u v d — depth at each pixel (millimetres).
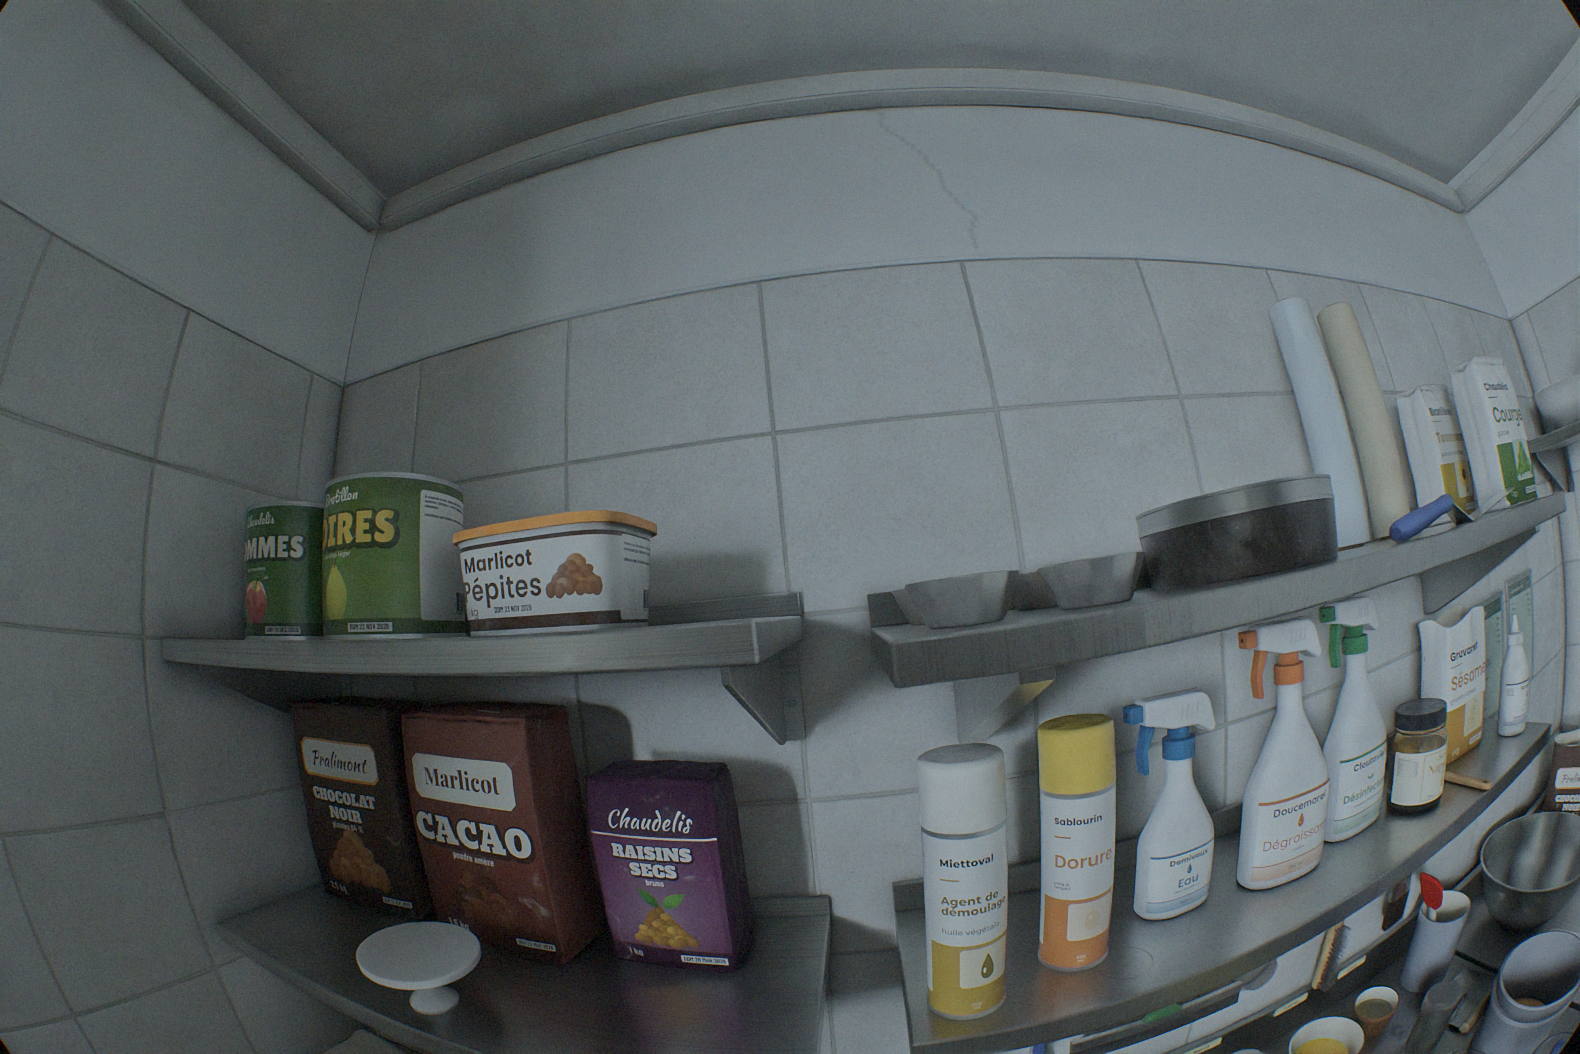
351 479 429
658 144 727
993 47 646
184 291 397
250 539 454
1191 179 633
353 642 330
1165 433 581
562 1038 312
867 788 562
